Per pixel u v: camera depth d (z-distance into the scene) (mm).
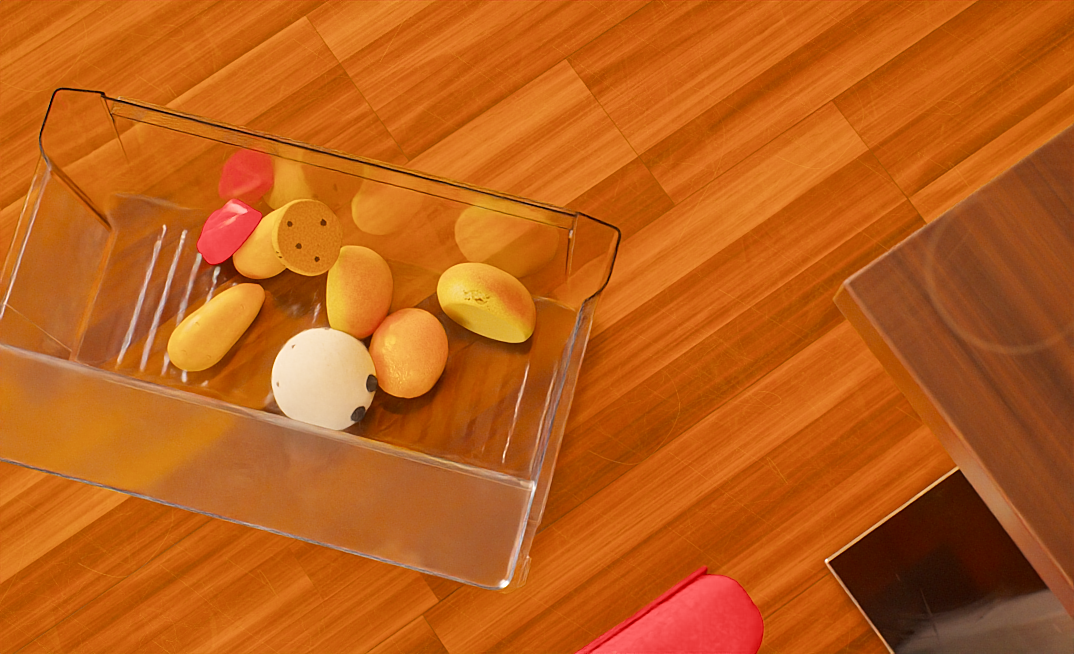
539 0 1952
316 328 1791
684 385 1864
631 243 1896
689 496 1840
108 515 1836
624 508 1838
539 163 1914
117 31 1945
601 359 1870
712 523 1834
